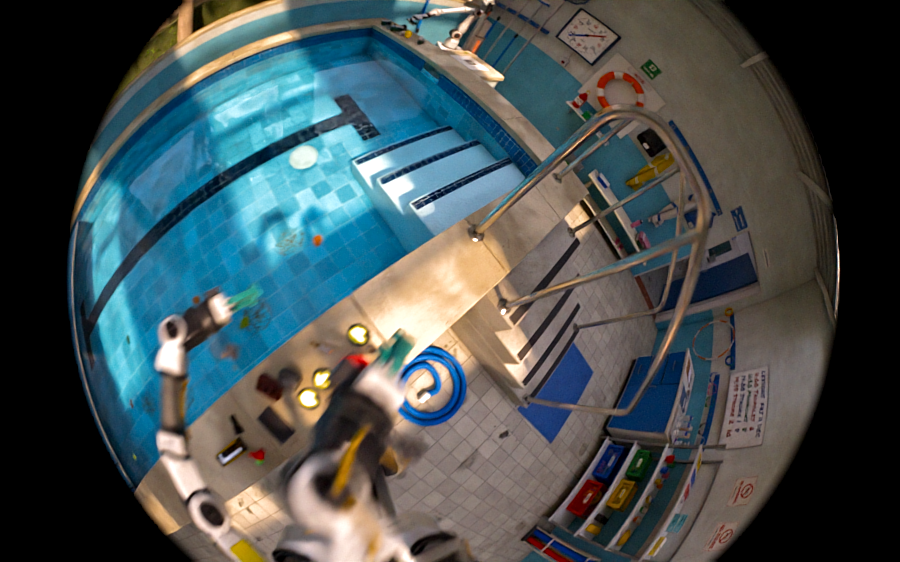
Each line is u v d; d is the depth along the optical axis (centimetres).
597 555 80.2
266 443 47.4
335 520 8.6
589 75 186.4
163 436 9.4
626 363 245.3
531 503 149.9
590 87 195.8
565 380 198.8
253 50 78.1
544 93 244.4
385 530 10.2
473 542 120.0
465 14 186.6
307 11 86.6
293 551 17.7
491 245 99.6
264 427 48.5
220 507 10.5
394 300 78.2
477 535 124.0
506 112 140.4
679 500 61.9
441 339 167.6
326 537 7.7
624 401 205.1
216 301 28.3
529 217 113.9
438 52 142.4
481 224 90.3
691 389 168.2
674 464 109.2
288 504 8.4
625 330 259.3
